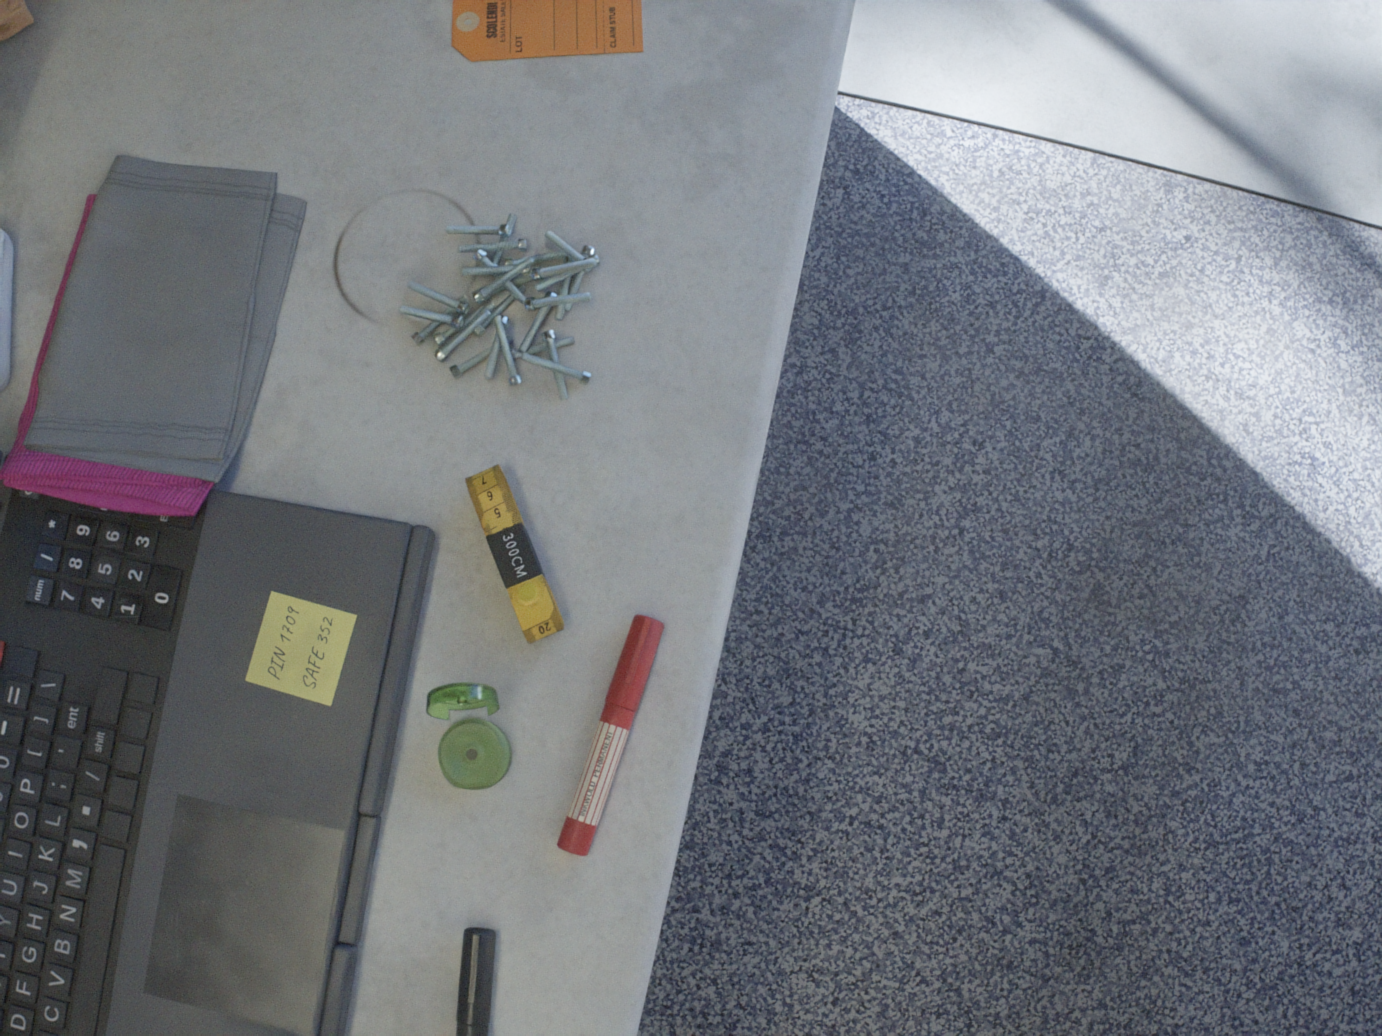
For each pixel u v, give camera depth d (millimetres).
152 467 656
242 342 688
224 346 686
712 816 1359
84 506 652
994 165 1523
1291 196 1517
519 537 651
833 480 1438
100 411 676
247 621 642
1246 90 1550
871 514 1430
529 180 717
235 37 741
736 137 723
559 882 634
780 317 701
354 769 626
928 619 1404
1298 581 1410
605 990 622
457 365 694
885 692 1387
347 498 678
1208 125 1538
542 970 625
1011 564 1417
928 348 1472
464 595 666
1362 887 1332
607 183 717
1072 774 1365
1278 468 1440
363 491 679
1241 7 1579
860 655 1396
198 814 621
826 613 1406
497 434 685
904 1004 1313
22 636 640
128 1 749
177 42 741
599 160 720
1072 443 1447
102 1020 597
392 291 703
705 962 1325
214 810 621
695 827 1356
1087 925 1329
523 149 722
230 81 734
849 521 1428
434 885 634
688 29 739
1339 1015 1301
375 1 745
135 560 649
